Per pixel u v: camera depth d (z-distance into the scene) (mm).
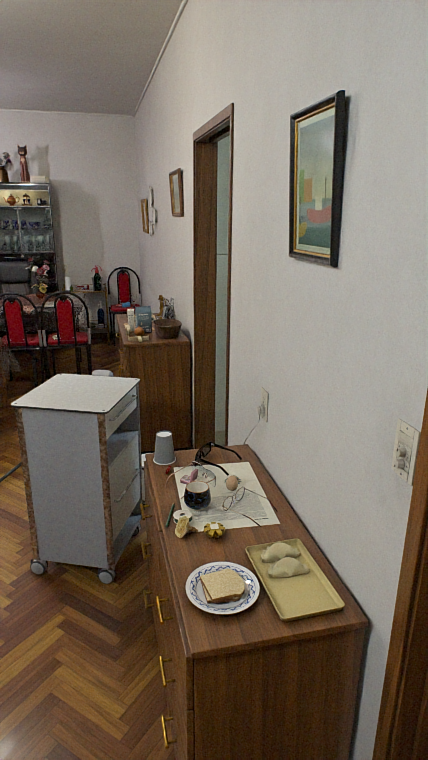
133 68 4197
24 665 1919
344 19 1175
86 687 1832
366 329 1168
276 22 1578
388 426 1104
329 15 1244
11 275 5839
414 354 996
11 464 3450
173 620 1328
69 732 1673
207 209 2980
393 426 1085
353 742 1373
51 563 2479
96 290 6744
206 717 1197
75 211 6387
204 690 1168
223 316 3376
